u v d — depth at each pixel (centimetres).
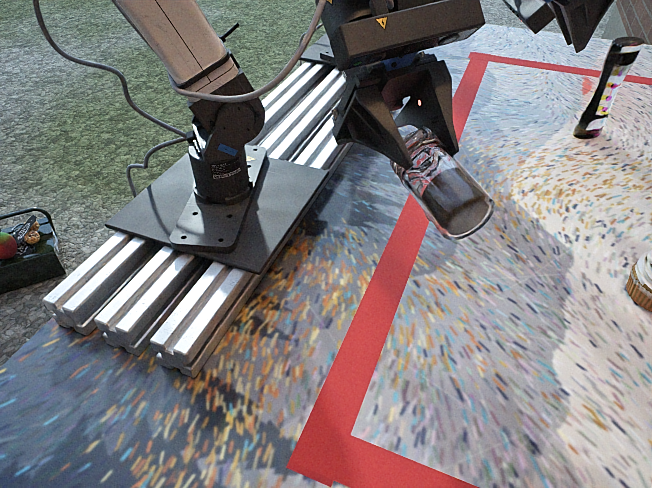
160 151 207.6
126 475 35.6
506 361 43.5
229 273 46.1
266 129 69.9
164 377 41.8
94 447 37.1
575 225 58.3
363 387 41.3
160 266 46.8
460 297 49.3
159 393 40.7
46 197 181.6
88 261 47.0
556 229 57.7
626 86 89.5
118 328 41.0
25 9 358.0
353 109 40.8
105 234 165.9
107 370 42.3
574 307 48.4
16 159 201.5
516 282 51.0
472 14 36.2
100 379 41.6
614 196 63.0
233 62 42.2
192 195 52.8
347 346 44.5
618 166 68.5
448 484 35.3
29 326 135.6
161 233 49.4
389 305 48.3
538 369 42.9
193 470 35.9
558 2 60.6
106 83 260.1
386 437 38.0
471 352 44.2
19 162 199.8
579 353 44.2
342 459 36.6
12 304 141.7
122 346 43.2
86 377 41.8
